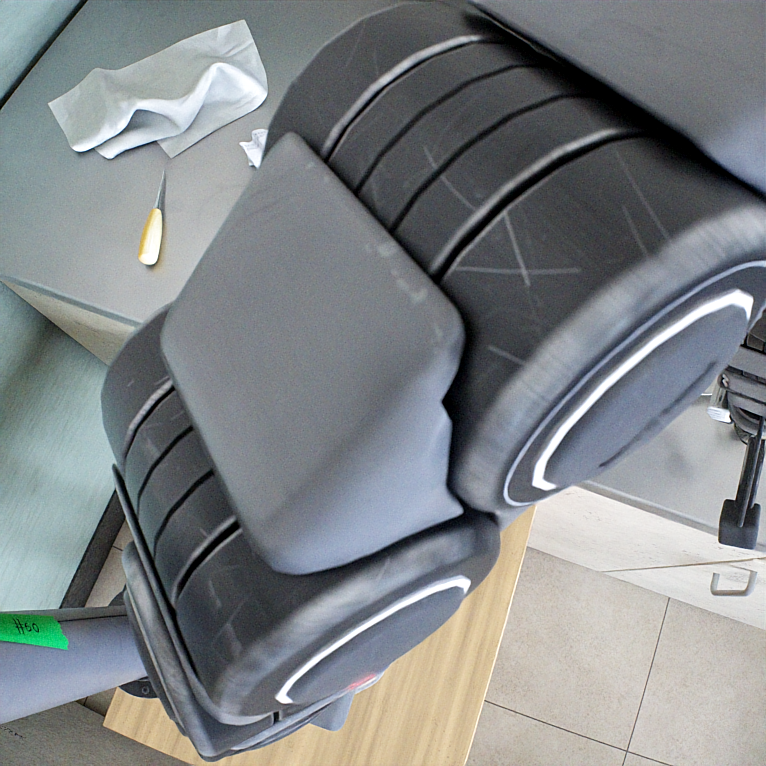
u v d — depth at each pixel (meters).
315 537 0.068
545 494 0.083
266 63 0.680
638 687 1.255
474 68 0.067
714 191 0.054
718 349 0.063
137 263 0.597
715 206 0.053
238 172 0.630
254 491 0.072
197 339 0.083
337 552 0.069
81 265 0.598
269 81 0.671
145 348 0.096
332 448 0.065
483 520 0.087
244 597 0.074
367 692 0.584
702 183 0.055
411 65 0.070
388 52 0.071
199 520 0.081
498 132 0.061
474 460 0.062
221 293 0.080
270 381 0.072
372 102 0.071
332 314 0.067
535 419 0.057
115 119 0.621
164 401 0.090
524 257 0.055
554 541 1.070
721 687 1.248
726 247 0.052
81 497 1.190
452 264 0.062
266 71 0.676
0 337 0.836
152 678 0.120
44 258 0.603
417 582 0.077
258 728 0.126
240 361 0.076
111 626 0.325
